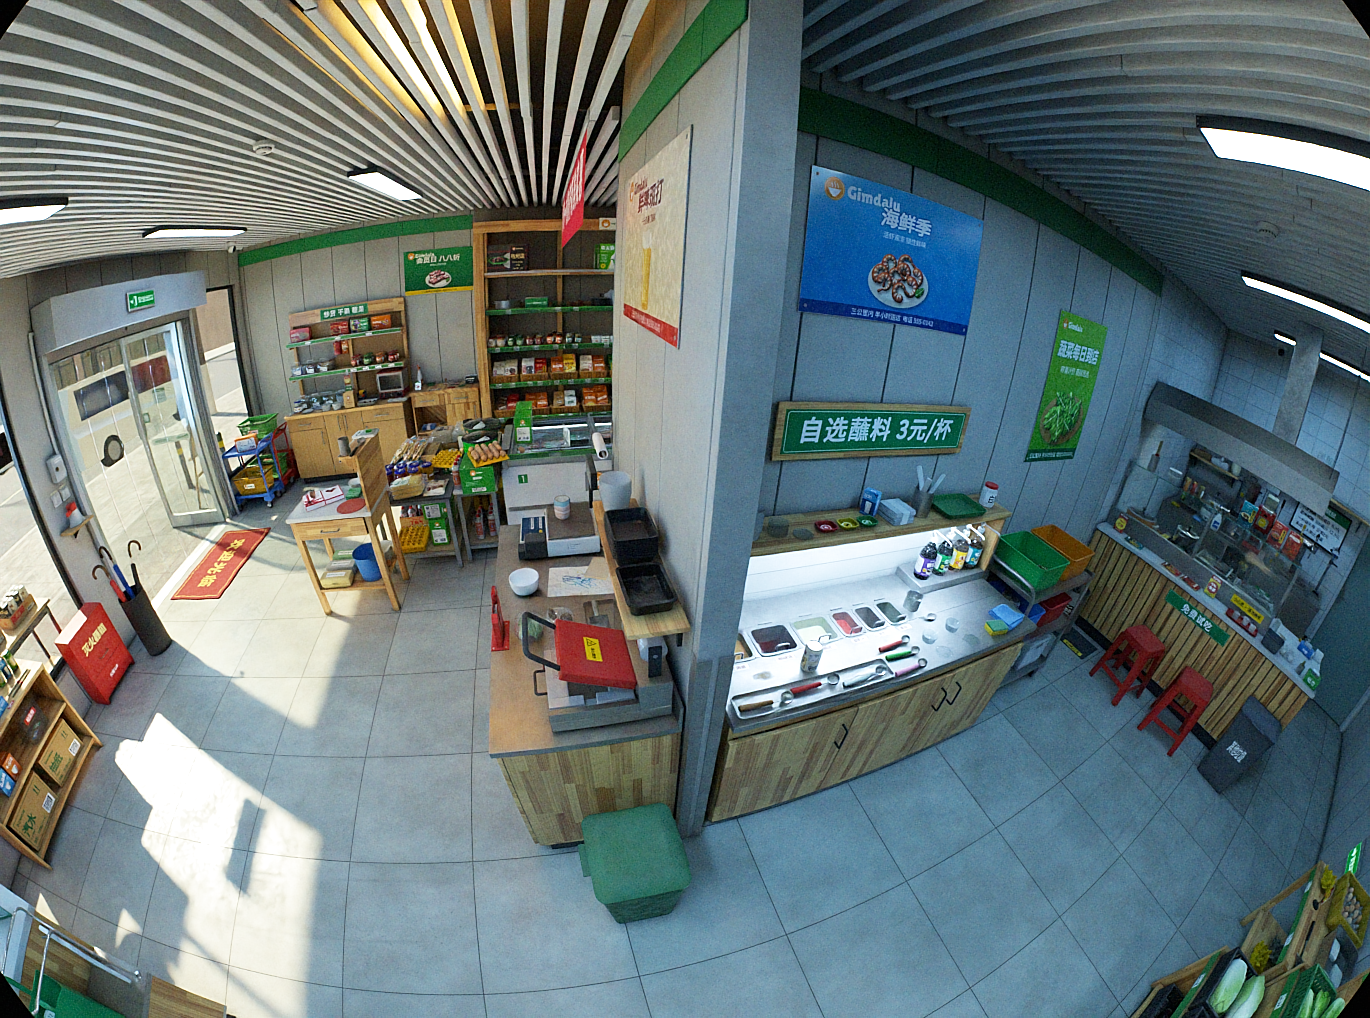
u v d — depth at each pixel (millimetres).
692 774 1498
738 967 1258
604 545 1523
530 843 1683
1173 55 338
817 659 1590
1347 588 1441
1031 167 1361
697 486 1098
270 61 624
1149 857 1283
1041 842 1573
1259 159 386
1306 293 811
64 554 1380
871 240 1406
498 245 4124
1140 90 512
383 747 1973
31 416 1052
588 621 1825
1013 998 933
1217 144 468
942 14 592
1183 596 2109
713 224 844
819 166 1247
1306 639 1835
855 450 1774
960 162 1321
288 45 591
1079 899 1241
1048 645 2874
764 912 1470
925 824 1789
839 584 2113
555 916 1401
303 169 1612
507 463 3251
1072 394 2078
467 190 3242
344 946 1045
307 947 973
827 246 1382
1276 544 1507
